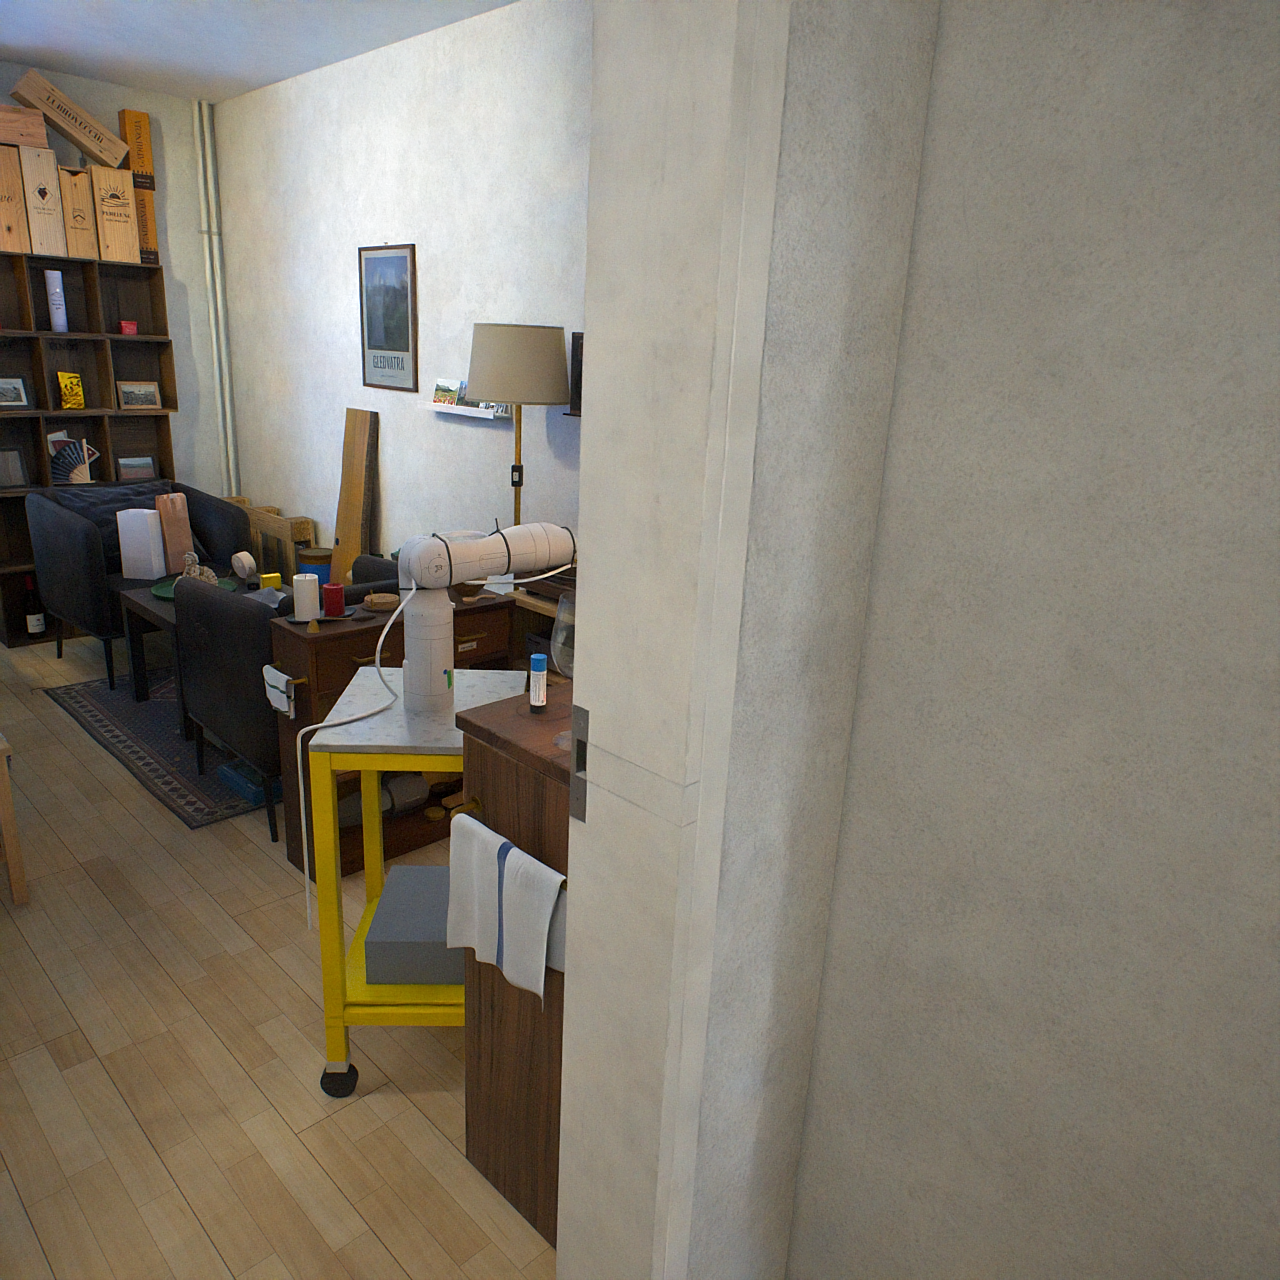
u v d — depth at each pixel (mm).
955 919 1117
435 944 1854
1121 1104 1013
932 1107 1187
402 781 2822
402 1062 1977
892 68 918
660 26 793
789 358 912
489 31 3118
